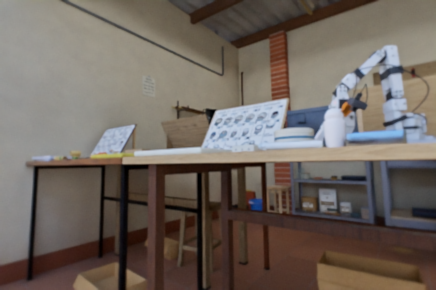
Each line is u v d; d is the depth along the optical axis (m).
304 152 0.552
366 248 2.179
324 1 3.278
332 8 3.286
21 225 1.692
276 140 0.768
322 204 3.106
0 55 1.670
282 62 3.621
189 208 1.462
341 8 3.217
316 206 3.166
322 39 3.411
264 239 1.795
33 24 1.839
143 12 2.674
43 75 1.866
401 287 1.040
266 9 3.419
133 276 1.542
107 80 2.279
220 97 3.724
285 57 3.602
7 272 1.615
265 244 1.788
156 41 2.791
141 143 2.526
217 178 3.512
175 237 2.579
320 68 3.398
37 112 1.817
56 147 1.900
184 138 1.785
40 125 1.826
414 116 0.651
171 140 1.872
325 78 3.348
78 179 2.011
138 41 2.592
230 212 1.261
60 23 1.991
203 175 1.563
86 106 2.107
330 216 2.875
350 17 3.213
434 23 2.692
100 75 2.229
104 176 2.113
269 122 1.146
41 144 1.822
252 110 1.265
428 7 2.734
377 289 1.074
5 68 1.687
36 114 1.811
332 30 3.339
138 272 1.755
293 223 1.061
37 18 1.863
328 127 0.579
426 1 2.748
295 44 3.644
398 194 2.772
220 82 3.754
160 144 2.725
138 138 2.502
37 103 1.822
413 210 2.504
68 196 1.942
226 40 4.271
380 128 1.065
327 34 3.375
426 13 2.740
